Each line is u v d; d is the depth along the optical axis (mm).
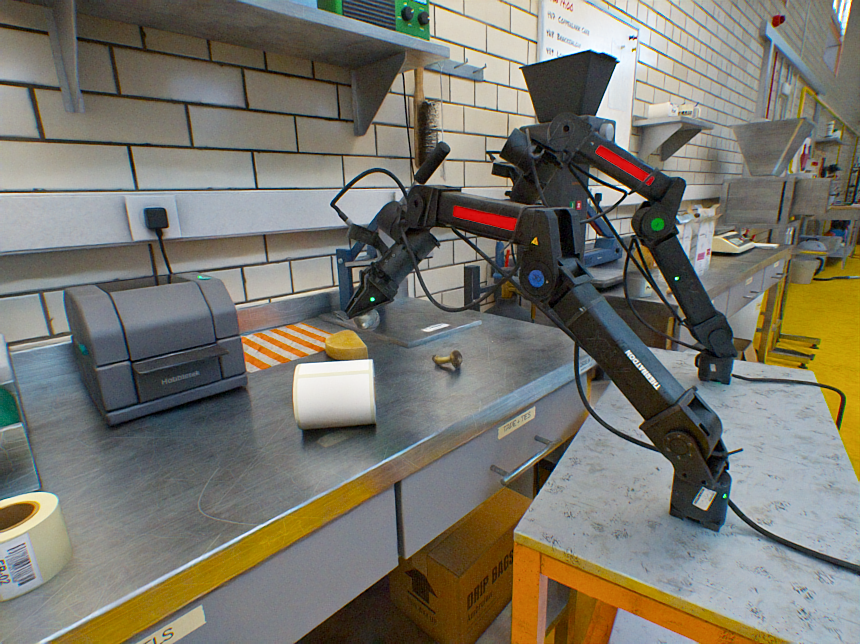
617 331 575
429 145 1429
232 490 501
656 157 2692
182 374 693
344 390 589
